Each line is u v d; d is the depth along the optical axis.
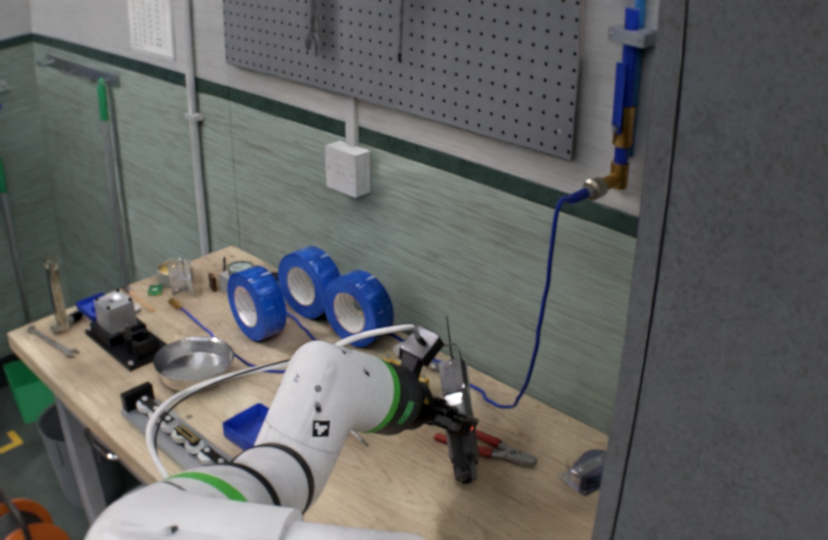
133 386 1.578
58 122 2.721
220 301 1.868
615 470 0.861
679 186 0.708
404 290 1.751
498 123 1.410
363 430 1.159
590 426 1.516
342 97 1.693
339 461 1.404
